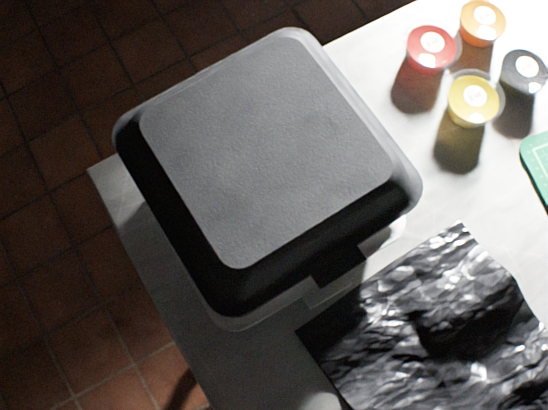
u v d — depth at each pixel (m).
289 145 0.506
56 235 1.527
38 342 1.434
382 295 0.610
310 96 0.522
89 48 1.716
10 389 1.393
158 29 1.736
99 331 1.446
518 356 0.586
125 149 0.536
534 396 0.568
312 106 0.519
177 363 1.423
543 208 0.644
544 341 0.590
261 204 0.489
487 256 0.614
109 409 1.383
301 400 0.577
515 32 0.721
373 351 0.587
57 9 1.765
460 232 0.630
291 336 0.598
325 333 0.591
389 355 0.588
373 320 0.594
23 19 1.754
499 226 0.637
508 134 0.673
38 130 1.627
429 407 0.571
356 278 0.618
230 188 0.494
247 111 0.517
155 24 1.742
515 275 0.619
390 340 0.590
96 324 1.452
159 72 1.687
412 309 0.601
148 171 0.511
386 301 0.608
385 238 0.586
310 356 0.591
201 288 0.495
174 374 1.414
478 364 0.584
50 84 1.676
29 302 1.468
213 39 1.724
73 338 1.439
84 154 1.603
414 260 0.618
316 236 0.485
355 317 0.594
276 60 0.534
